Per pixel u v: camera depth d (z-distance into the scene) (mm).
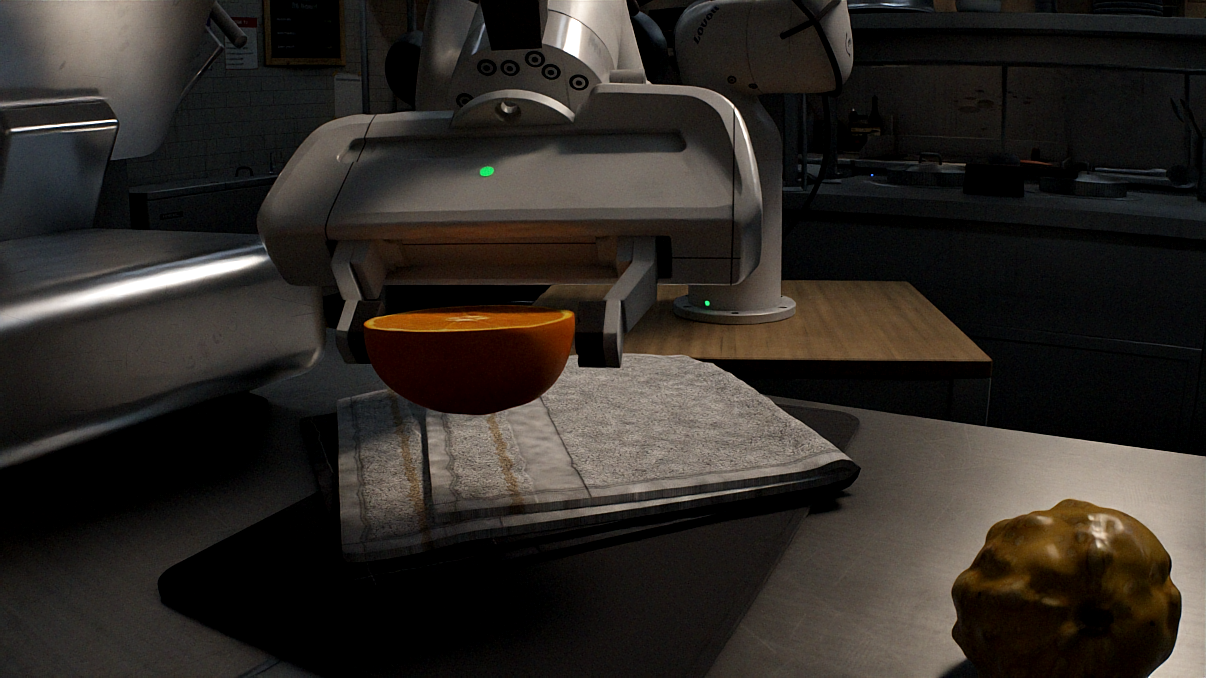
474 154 352
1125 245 1657
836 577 325
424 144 359
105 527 372
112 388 407
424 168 345
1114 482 388
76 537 360
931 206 1869
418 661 274
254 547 351
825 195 2001
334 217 333
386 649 280
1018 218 1767
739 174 321
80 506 394
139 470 442
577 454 411
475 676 266
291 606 306
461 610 305
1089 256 1706
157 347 428
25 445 369
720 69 807
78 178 627
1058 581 211
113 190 3020
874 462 435
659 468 391
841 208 1987
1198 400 1623
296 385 596
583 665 271
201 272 451
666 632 289
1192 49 1564
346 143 362
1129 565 203
